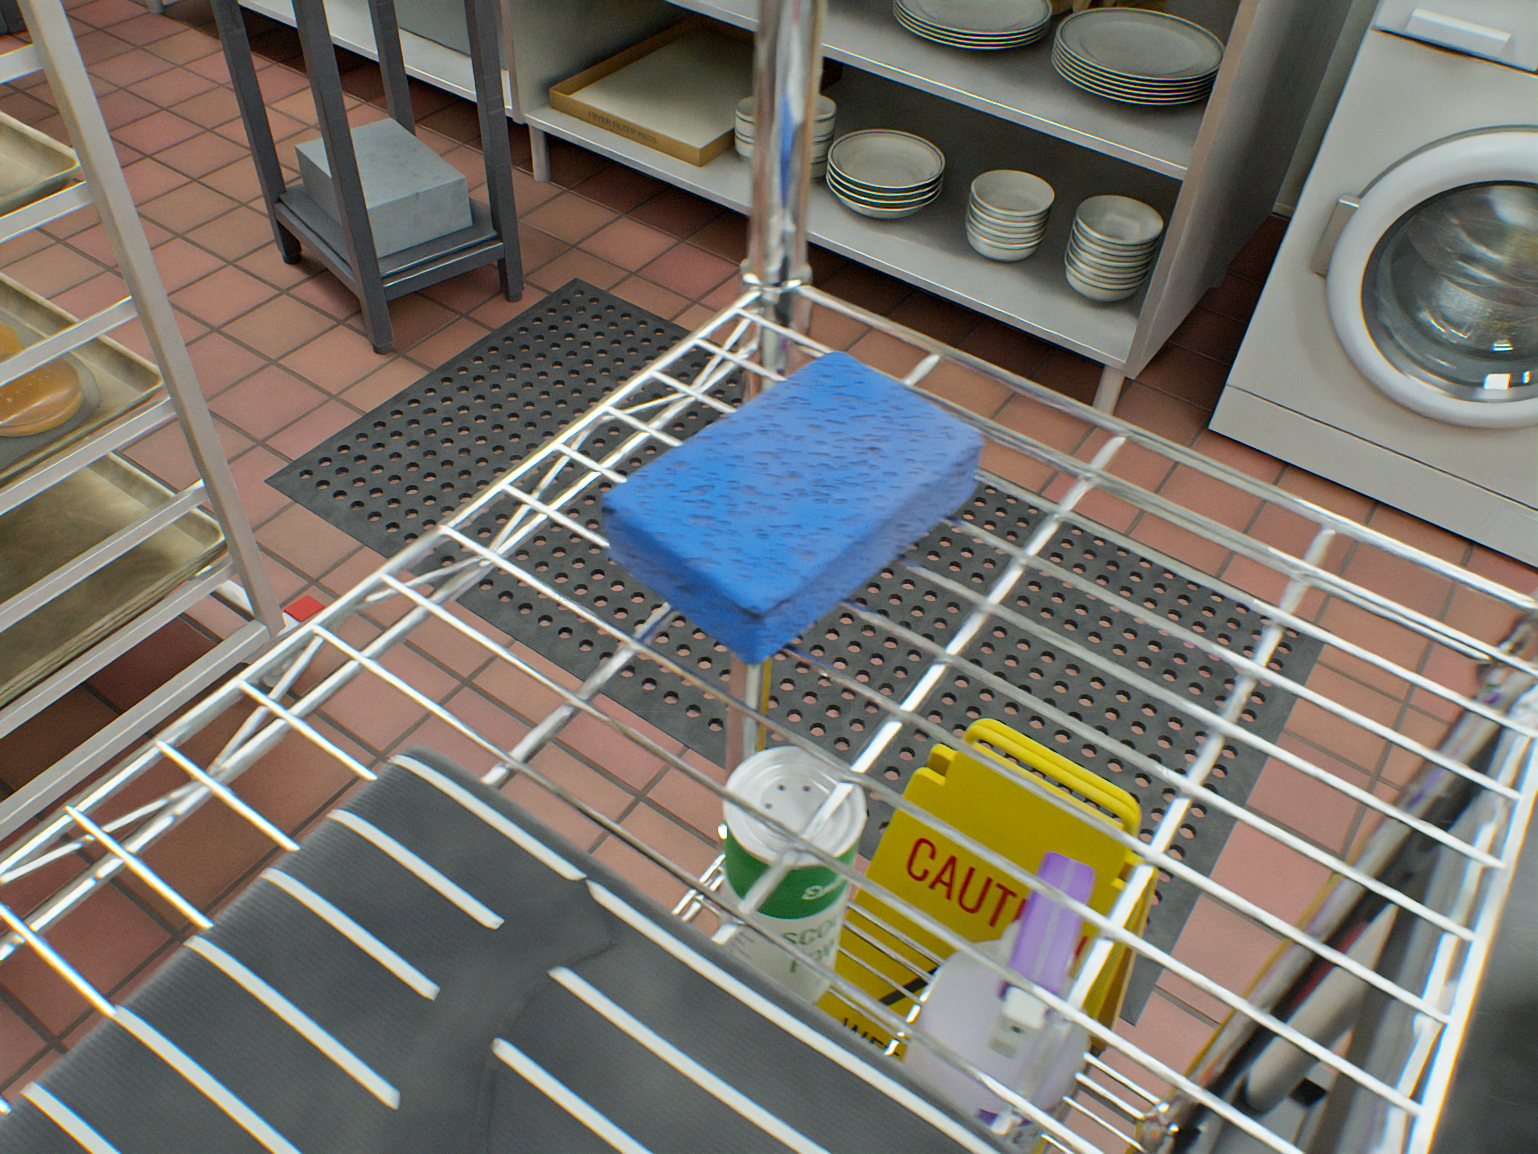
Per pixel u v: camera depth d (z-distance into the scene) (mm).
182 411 1321
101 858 1504
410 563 407
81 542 1522
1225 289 2523
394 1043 283
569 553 1889
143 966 1413
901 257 2229
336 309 2314
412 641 1765
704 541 375
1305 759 1702
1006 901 1002
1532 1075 487
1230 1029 650
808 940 702
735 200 2338
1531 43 1562
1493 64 1604
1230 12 2206
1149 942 1487
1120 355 2053
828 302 523
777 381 483
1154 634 1836
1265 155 2118
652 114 2535
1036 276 2208
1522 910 538
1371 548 2006
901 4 2037
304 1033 283
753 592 362
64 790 1412
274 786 1586
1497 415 1816
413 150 2246
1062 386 2265
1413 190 1703
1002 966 316
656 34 2775
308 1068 278
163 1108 269
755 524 382
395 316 2308
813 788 674
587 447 2063
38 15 1014
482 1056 282
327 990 289
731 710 753
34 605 1296
